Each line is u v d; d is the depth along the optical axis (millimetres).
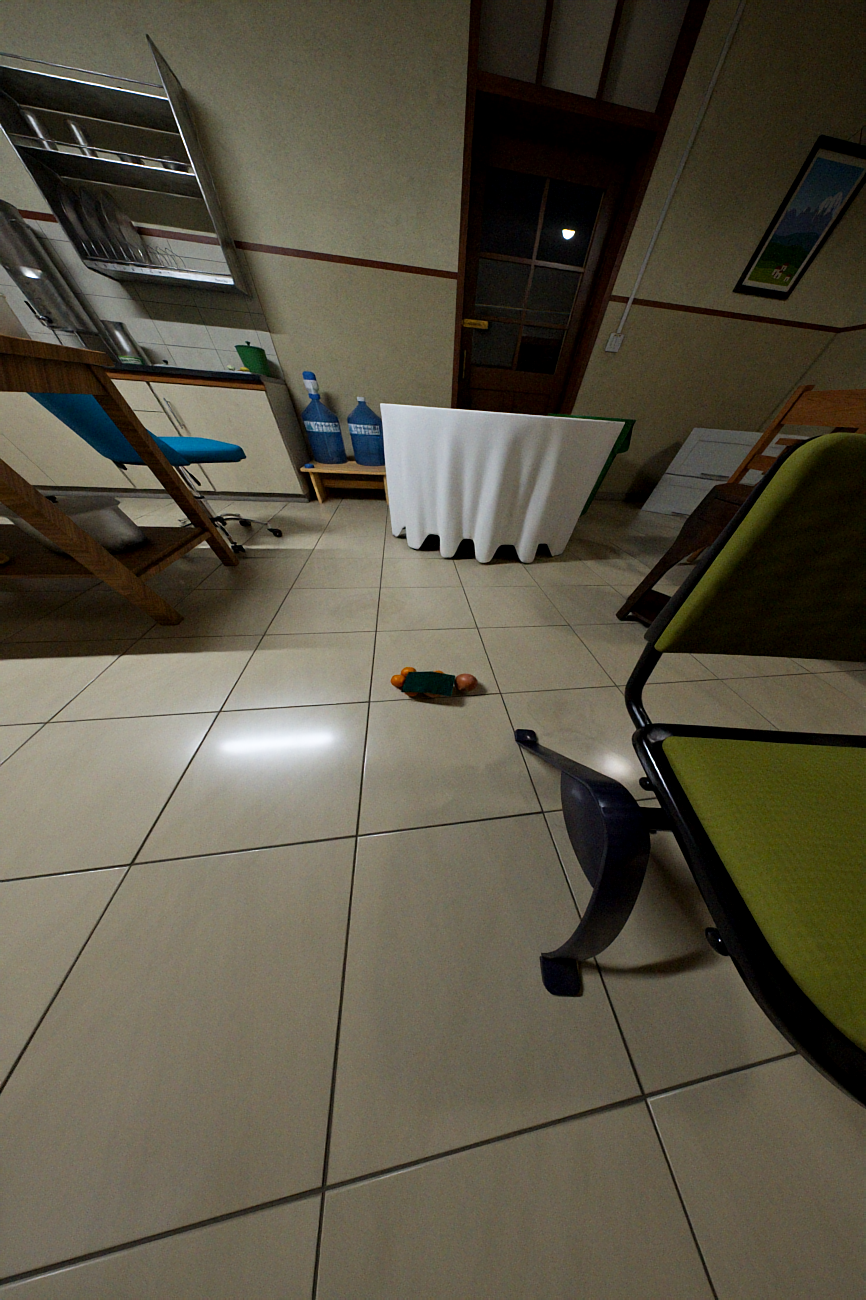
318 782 644
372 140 1366
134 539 1014
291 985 420
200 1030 386
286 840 557
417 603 1251
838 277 1904
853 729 853
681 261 1775
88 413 982
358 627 1094
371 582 1373
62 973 416
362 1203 309
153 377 1624
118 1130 331
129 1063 364
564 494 1380
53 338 1757
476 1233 301
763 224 1692
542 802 640
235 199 1451
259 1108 346
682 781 307
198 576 1319
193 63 1194
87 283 1607
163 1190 308
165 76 1135
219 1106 346
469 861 548
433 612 1204
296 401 2132
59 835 541
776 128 1449
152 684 827
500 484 1234
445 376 2106
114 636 974
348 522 2026
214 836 555
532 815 617
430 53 1226
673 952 470
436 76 1265
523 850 567
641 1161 335
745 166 1528
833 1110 368
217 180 1406
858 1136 355
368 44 1200
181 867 516
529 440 1111
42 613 1046
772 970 209
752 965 213
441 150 1404
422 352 1987
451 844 568
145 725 726
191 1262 283
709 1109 363
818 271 1871
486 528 1415
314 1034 389
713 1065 389
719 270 1822
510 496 1310
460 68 1257
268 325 1810
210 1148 326
